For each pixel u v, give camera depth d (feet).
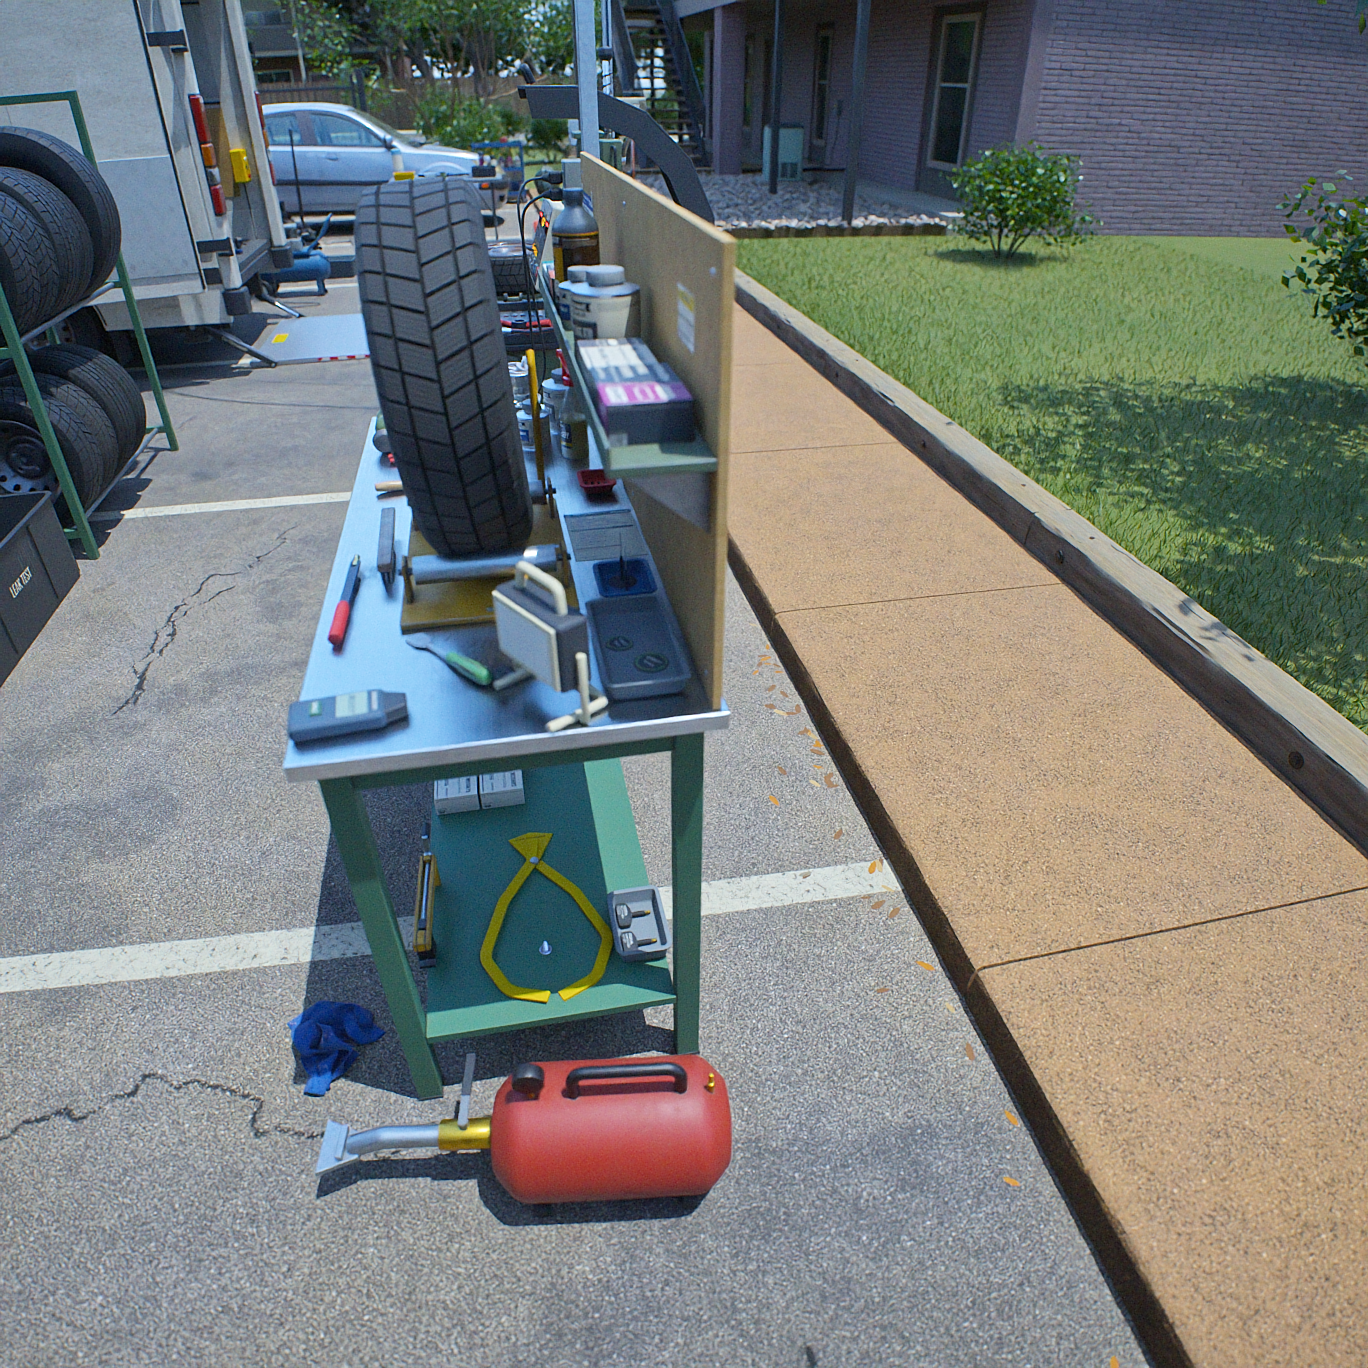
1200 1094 5.326
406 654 4.668
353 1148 4.994
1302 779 7.622
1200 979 6.026
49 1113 5.531
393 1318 4.631
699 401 3.751
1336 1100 5.258
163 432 15.291
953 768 7.893
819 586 10.631
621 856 6.569
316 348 20.767
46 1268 4.760
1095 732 8.312
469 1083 5.137
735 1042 6.042
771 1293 4.752
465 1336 4.567
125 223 16.515
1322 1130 5.104
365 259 3.947
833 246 30.988
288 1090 5.720
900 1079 5.806
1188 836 7.173
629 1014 6.225
